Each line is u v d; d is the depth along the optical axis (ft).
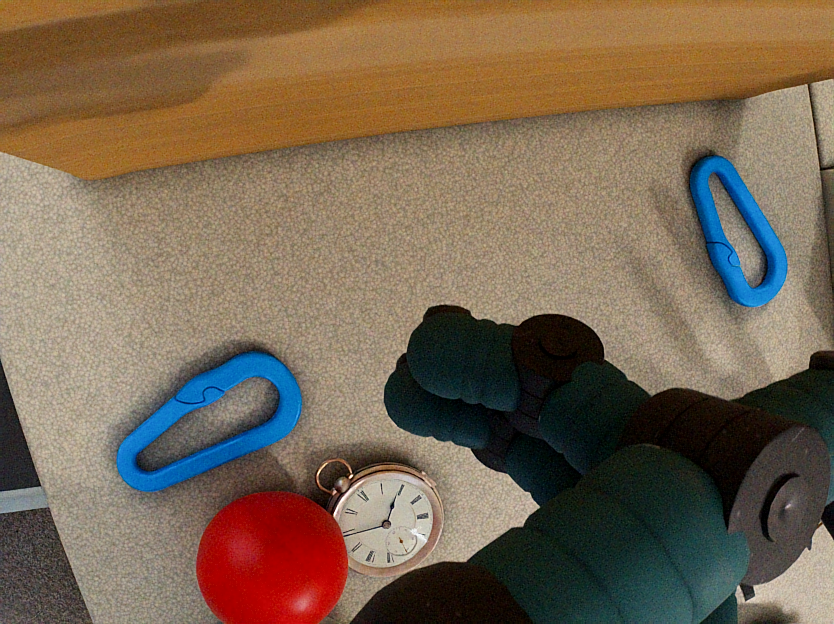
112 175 0.821
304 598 0.791
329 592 0.817
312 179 0.915
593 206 1.019
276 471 0.952
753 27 0.483
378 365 0.969
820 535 1.229
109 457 0.893
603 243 1.031
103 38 0.293
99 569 0.906
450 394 0.303
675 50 0.559
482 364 0.293
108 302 0.869
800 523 0.182
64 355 0.863
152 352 0.891
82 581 0.903
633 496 0.172
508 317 1.007
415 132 0.940
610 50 0.529
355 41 0.390
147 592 0.927
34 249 0.837
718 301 1.096
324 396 0.955
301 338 0.937
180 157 0.814
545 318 0.304
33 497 2.970
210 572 0.797
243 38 0.342
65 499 0.884
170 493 0.919
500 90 0.682
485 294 0.994
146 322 0.884
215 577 0.791
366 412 0.973
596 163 1.012
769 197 1.098
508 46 0.467
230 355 0.917
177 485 0.920
